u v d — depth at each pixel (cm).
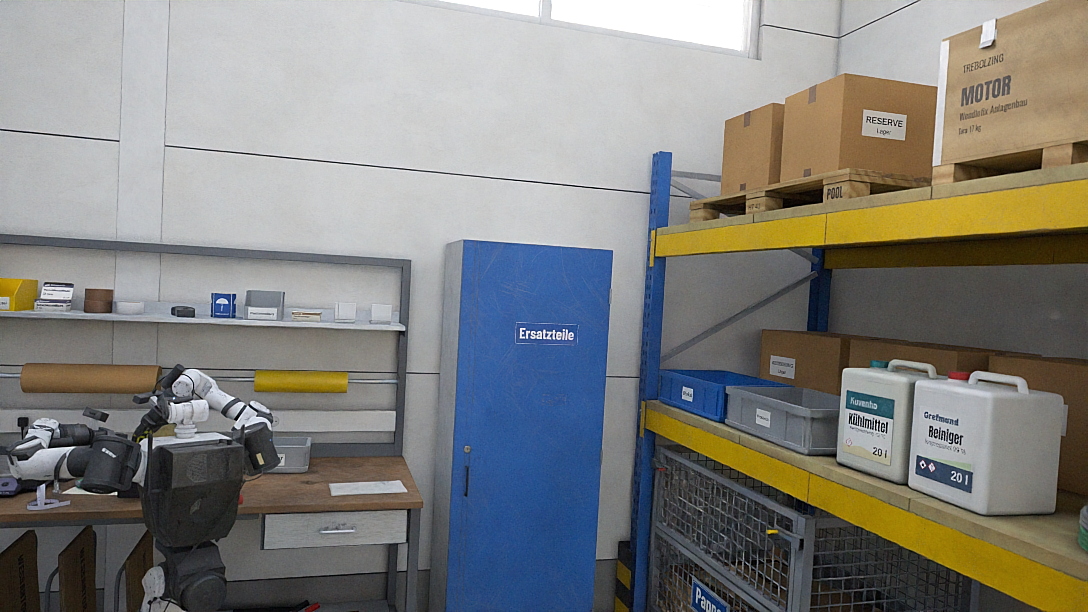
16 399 315.0
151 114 324.2
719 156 405.7
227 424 334.1
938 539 200.9
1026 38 202.9
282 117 340.1
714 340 410.3
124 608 330.6
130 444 214.1
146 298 327.1
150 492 210.5
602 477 394.9
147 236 326.1
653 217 383.5
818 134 295.6
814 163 297.3
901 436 225.4
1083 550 171.8
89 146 318.3
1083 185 166.5
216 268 335.1
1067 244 276.5
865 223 233.2
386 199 355.4
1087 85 186.6
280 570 349.6
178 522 210.5
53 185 315.1
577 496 337.4
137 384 309.6
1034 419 197.6
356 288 353.3
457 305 324.8
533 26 372.1
